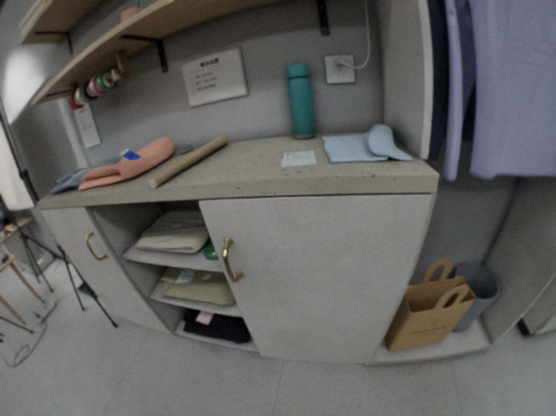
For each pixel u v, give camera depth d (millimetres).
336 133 639
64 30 527
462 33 257
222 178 415
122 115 768
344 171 359
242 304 611
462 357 637
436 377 614
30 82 731
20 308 1140
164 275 867
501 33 174
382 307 503
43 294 1322
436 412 487
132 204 760
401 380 662
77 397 631
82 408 586
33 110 839
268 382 782
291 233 432
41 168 1102
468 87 315
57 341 923
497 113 245
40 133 926
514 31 170
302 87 532
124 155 667
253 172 417
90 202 533
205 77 633
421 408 527
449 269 625
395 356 722
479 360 584
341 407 633
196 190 424
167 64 629
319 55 542
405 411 542
